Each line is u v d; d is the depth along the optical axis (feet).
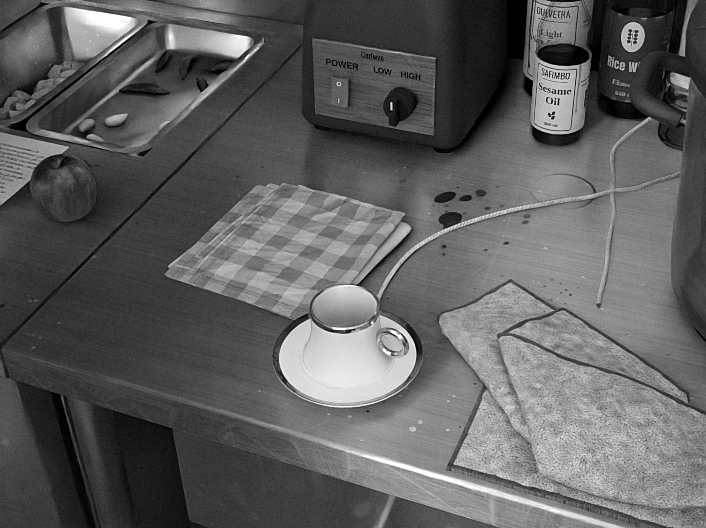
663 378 2.917
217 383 2.996
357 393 2.856
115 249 3.505
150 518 4.287
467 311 3.160
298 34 4.716
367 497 2.934
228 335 3.154
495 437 2.782
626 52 3.874
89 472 3.543
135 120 4.423
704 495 2.520
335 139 4.008
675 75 3.829
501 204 3.642
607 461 2.632
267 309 3.221
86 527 3.862
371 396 2.841
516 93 4.243
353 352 2.845
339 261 3.365
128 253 3.486
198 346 3.120
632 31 3.820
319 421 2.869
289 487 3.047
